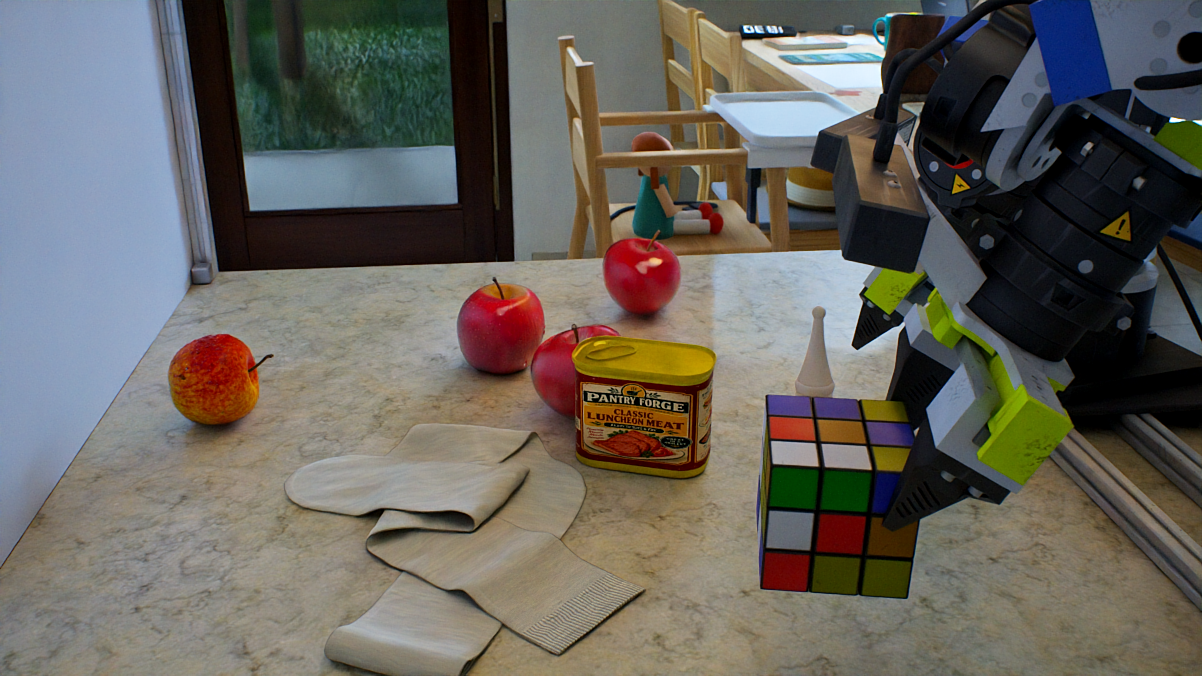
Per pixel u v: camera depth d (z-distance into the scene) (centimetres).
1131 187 46.4
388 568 71.9
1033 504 78.9
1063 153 48.9
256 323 110.6
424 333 108.2
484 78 349.3
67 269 85.5
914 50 75.2
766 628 66.1
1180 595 69.0
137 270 102.5
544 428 89.8
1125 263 48.7
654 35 344.9
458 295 117.7
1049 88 47.4
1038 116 49.1
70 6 88.5
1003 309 50.4
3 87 75.5
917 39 232.1
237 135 347.4
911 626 66.3
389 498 77.4
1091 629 66.0
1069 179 48.8
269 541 74.8
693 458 81.7
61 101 85.8
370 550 73.1
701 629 66.1
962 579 70.6
